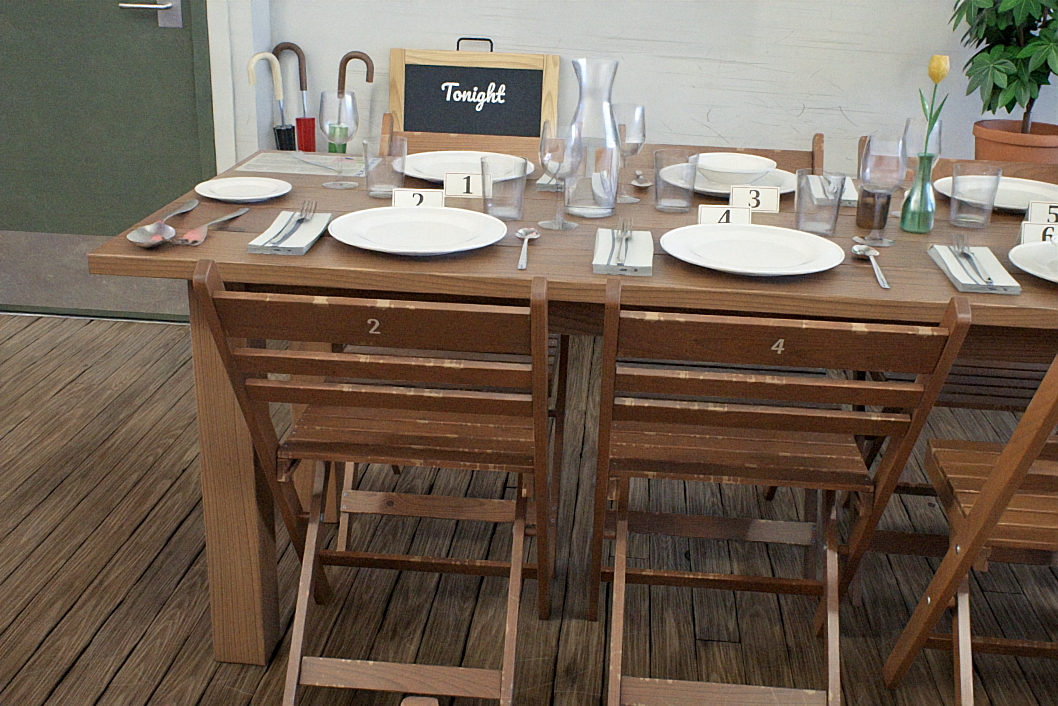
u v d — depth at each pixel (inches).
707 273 66.47
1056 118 133.29
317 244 69.59
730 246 70.51
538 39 135.40
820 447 74.39
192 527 97.33
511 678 73.09
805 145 136.80
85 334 139.67
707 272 66.65
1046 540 63.96
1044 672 82.06
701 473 70.36
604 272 65.64
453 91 136.22
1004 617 88.46
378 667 74.03
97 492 102.55
